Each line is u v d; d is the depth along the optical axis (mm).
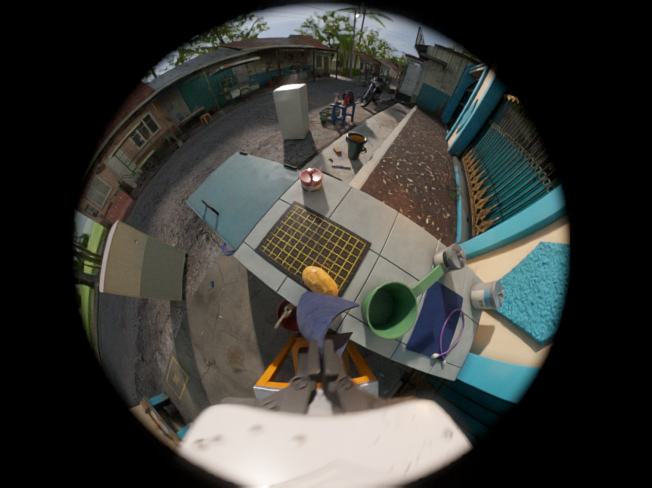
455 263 299
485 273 413
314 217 436
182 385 694
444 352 284
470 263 558
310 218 435
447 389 395
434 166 1149
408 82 1818
